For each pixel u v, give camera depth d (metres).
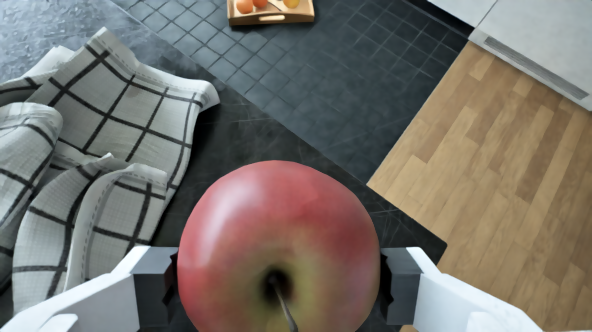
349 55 1.363
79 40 0.228
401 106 1.283
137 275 0.086
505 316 0.071
